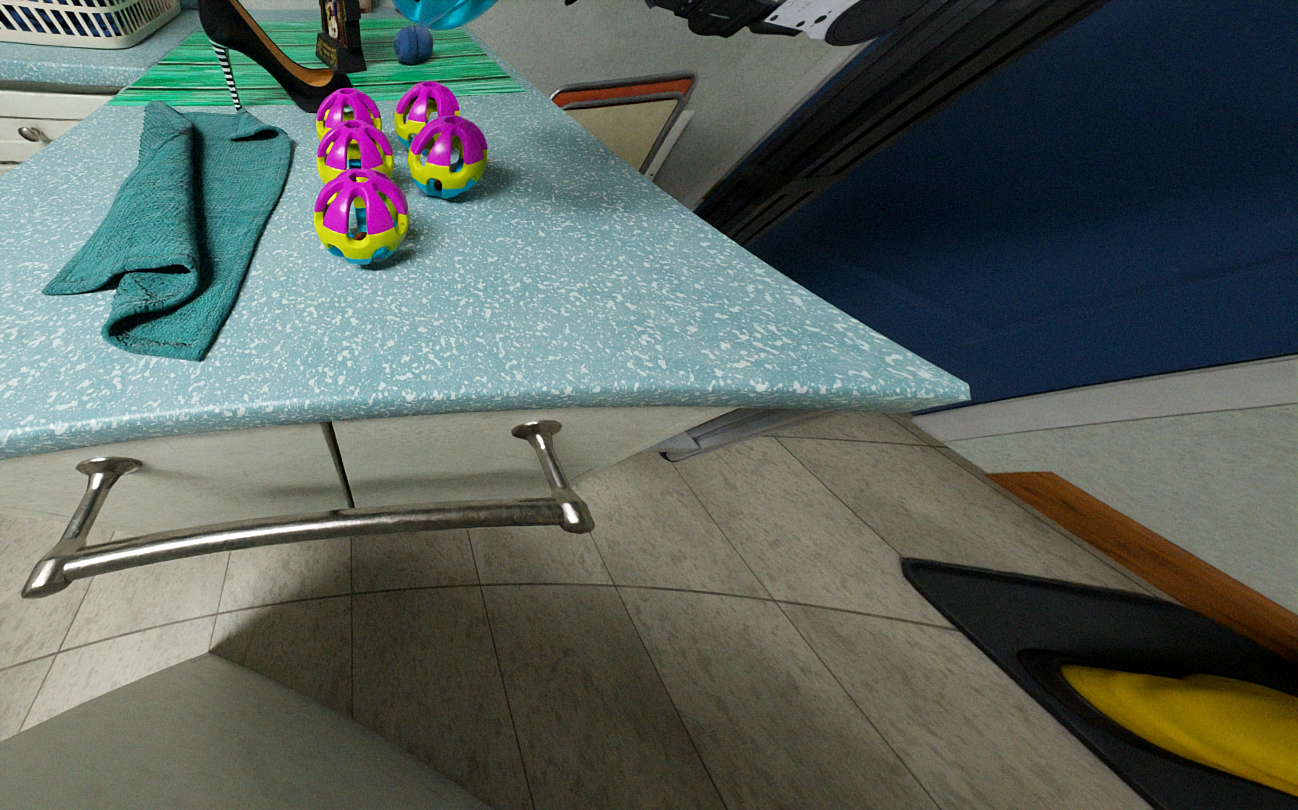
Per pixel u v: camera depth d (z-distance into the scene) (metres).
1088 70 0.939
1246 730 0.716
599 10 1.234
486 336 0.252
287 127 0.520
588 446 0.392
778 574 0.876
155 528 0.568
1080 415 0.949
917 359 0.243
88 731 0.434
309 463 0.387
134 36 0.817
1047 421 0.975
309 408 0.223
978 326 1.032
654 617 0.814
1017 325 0.995
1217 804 0.780
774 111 1.308
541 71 1.349
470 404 0.234
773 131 1.324
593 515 0.920
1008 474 1.015
